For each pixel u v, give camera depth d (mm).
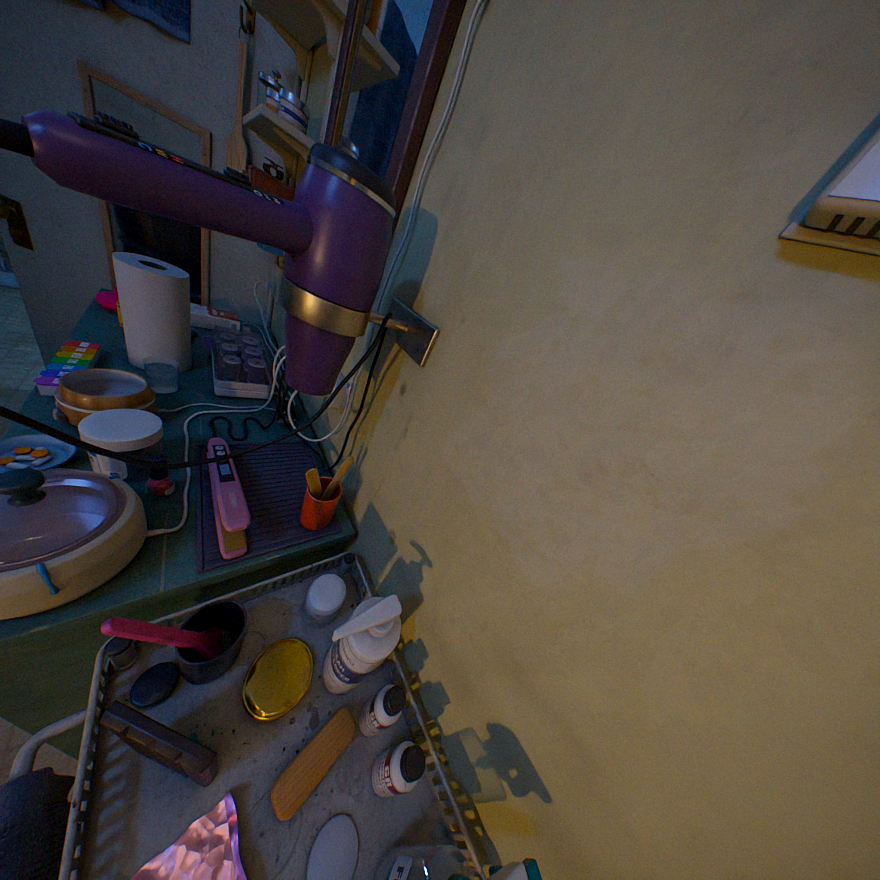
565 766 228
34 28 681
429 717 369
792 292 135
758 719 146
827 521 129
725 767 156
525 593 256
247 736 301
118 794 242
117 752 258
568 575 225
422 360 356
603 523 205
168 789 255
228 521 344
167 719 286
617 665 199
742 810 151
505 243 265
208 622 334
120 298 516
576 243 215
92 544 264
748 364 148
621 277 193
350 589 477
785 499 139
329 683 349
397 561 423
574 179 215
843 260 124
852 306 122
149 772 257
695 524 166
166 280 517
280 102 543
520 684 261
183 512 395
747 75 144
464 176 303
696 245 162
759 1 139
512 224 259
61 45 701
